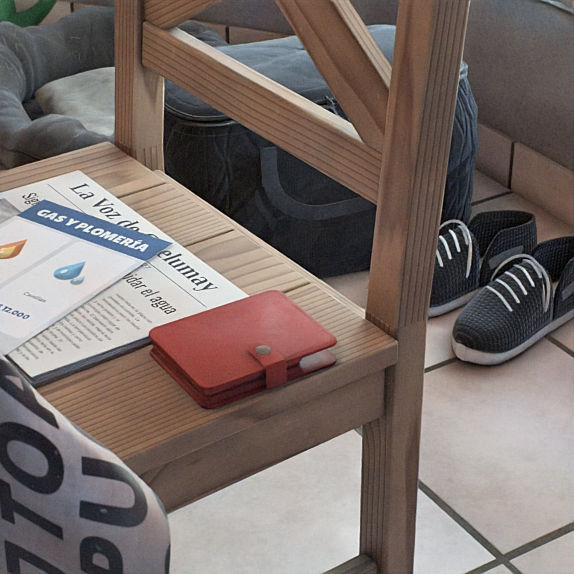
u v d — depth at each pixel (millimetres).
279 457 1118
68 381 1073
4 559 626
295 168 1950
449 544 1581
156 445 1008
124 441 1009
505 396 1820
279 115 1193
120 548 578
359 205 1991
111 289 1173
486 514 1624
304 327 1098
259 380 1058
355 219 2025
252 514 1624
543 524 1609
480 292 1915
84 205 1300
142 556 580
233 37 2704
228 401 1046
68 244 1233
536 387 1837
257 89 1210
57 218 1273
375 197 1113
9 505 602
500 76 2259
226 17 2699
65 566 601
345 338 1122
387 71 1080
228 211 1943
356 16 1101
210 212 1303
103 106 2438
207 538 1590
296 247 2012
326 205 1969
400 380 1153
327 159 1153
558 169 2187
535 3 2139
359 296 2029
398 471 1205
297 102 1180
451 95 1044
